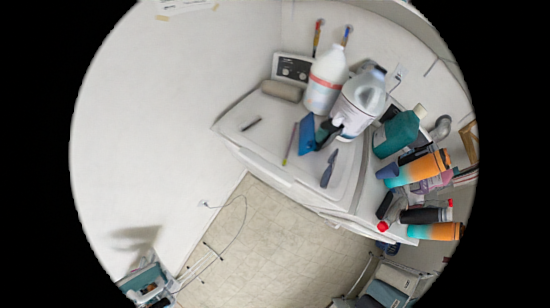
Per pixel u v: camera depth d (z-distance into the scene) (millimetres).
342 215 349
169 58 136
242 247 845
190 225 616
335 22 214
